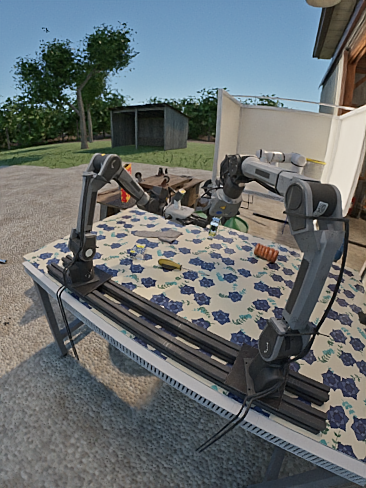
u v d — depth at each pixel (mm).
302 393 359
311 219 260
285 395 350
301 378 374
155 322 627
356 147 1420
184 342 562
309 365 431
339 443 245
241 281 778
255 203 4119
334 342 470
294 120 2353
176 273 847
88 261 710
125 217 1362
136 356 551
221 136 2271
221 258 926
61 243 1087
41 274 863
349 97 2186
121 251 1006
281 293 695
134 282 808
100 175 612
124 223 1282
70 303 718
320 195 259
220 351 492
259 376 367
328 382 373
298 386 360
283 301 658
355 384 343
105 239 1113
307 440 277
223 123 2229
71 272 707
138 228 1217
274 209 3820
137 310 665
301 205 272
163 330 605
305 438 282
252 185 2280
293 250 953
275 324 330
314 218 255
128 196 1938
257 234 2885
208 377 447
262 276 794
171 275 837
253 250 973
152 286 784
